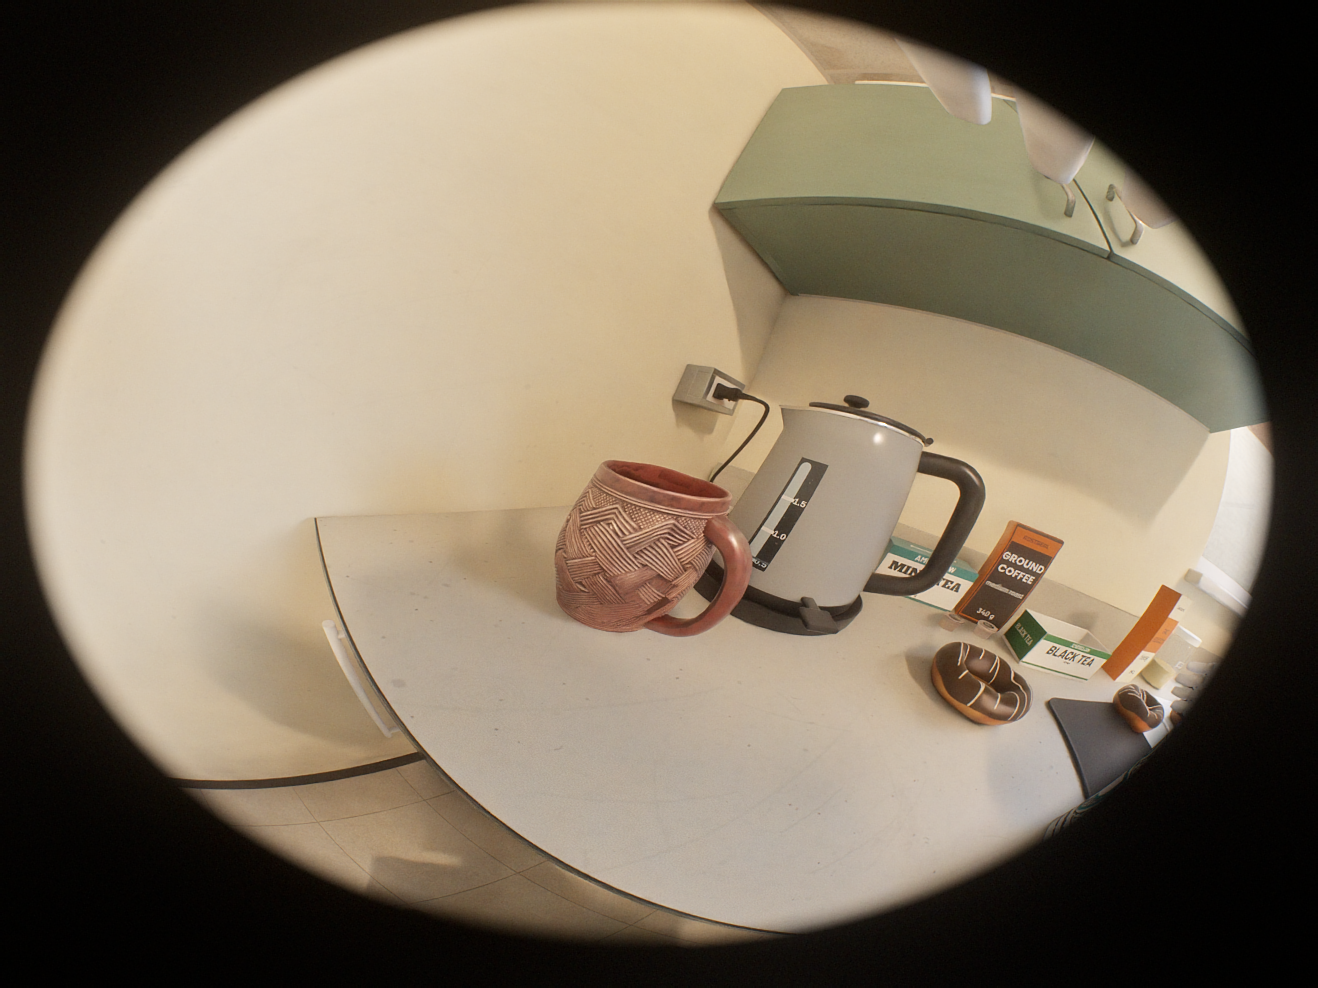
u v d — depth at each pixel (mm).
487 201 180
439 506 306
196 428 109
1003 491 379
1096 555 246
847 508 227
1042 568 235
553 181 199
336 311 160
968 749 79
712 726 124
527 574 241
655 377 446
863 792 66
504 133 128
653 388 454
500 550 265
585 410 389
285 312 131
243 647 151
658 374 447
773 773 89
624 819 57
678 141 231
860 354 522
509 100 92
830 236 326
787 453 267
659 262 346
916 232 235
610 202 252
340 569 163
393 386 225
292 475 186
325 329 162
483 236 202
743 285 482
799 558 237
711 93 170
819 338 565
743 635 222
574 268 280
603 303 328
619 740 106
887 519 230
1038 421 337
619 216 271
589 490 187
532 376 318
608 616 184
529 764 80
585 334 335
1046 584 296
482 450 317
